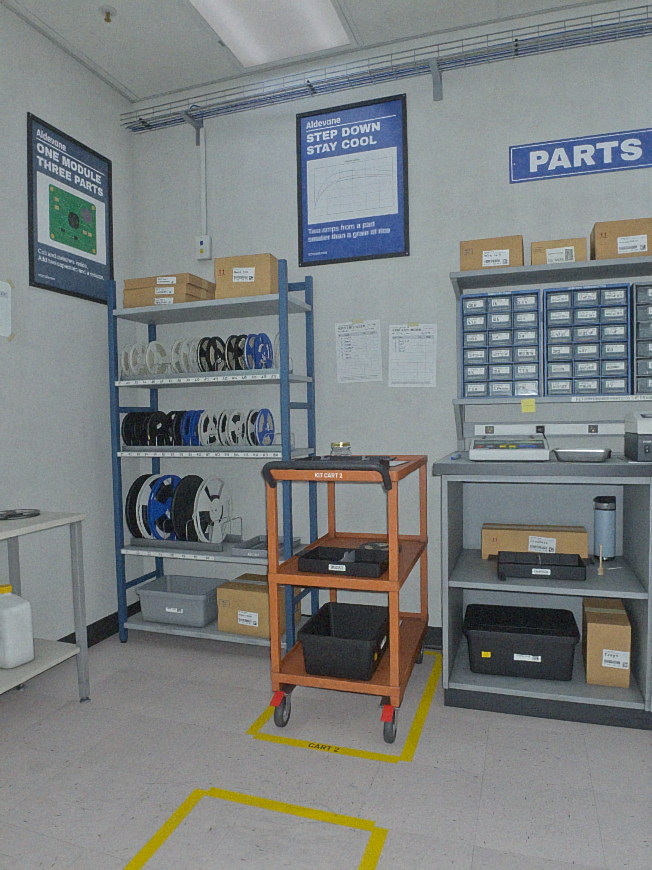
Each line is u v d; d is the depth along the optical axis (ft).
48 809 5.048
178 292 8.456
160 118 9.292
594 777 5.381
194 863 4.419
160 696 7.220
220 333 9.502
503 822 4.818
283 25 7.936
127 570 9.765
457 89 8.126
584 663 6.937
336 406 8.922
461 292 8.054
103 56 8.515
